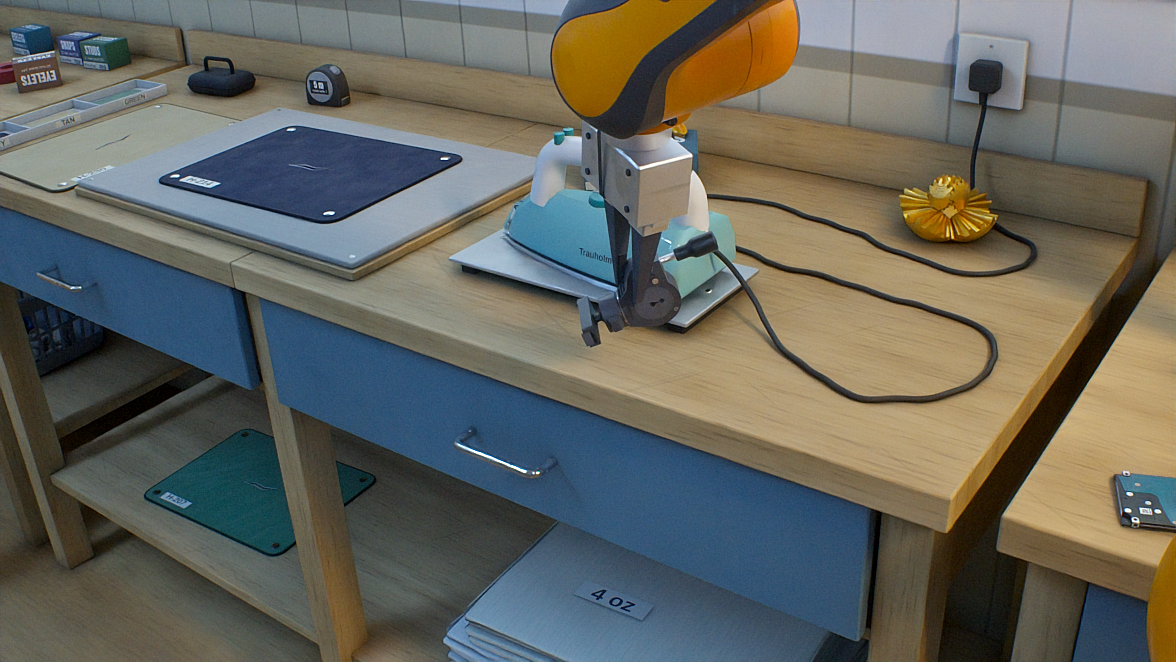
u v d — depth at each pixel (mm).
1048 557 882
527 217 1324
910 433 1004
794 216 1446
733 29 681
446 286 1322
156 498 2124
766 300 1246
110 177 1677
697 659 1498
